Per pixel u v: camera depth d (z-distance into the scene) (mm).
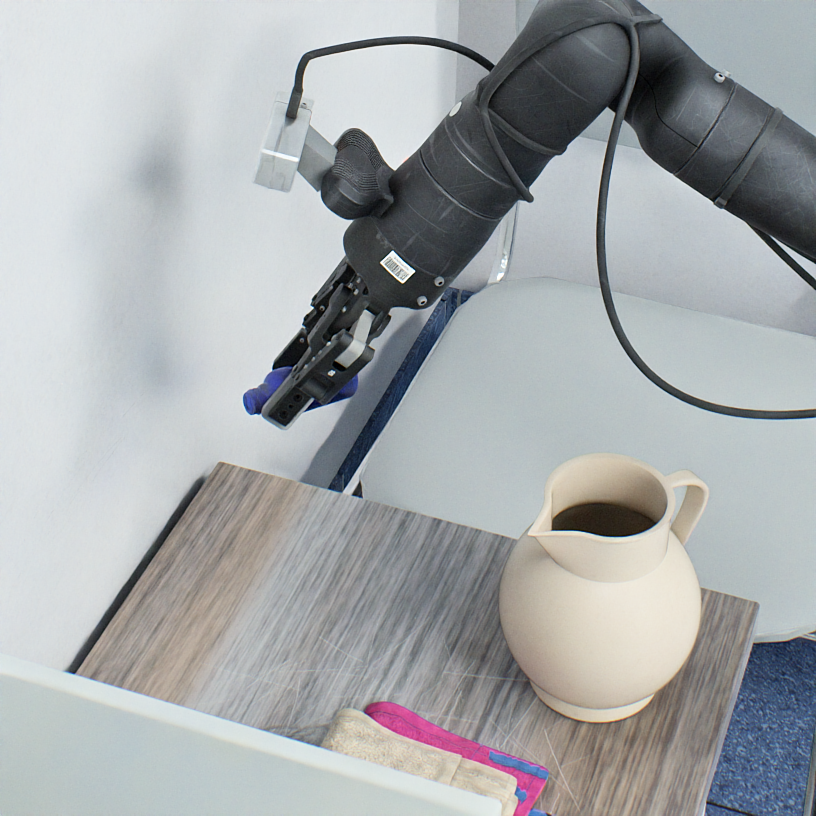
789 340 2039
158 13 1424
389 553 1590
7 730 1100
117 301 1451
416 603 1545
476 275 2303
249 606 1536
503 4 2127
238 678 1475
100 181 1386
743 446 1903
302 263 1822
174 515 1639
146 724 1061
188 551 1583
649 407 1951
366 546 1596
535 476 1856
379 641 1511
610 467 1447
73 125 1330
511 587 1428
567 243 2243
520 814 1366
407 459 1863
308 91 1750
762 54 1947
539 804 1389
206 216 1582
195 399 1634
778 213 1256
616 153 2168
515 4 2018
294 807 1054
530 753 1426
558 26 1233
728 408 1254
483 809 1012
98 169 1379
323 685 1472
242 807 1067
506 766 1405
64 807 1116
